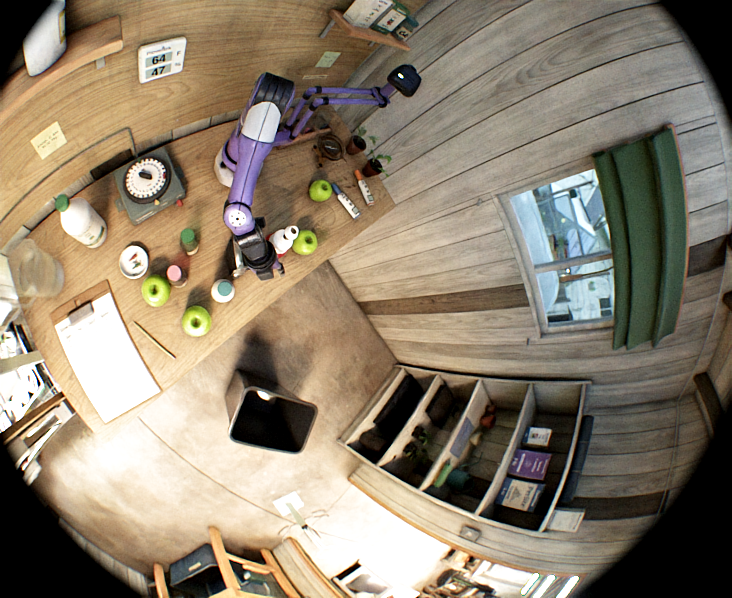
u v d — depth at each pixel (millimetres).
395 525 1561
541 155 592
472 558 2376
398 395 1806
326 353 1637
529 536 406
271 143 318
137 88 266
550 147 556
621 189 402
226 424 1102
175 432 892
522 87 505
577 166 540
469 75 590
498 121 627
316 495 1264
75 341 273
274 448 835
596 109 375
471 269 1038
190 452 899
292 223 729
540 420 1058
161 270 471
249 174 321
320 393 1535
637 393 555
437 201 967
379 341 1951
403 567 1381
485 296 1061
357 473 1472
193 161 558
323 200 767
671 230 286
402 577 1292
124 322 382
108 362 327
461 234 977
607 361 689
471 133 714
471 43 510
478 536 576
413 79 507
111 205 394
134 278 413
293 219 734
